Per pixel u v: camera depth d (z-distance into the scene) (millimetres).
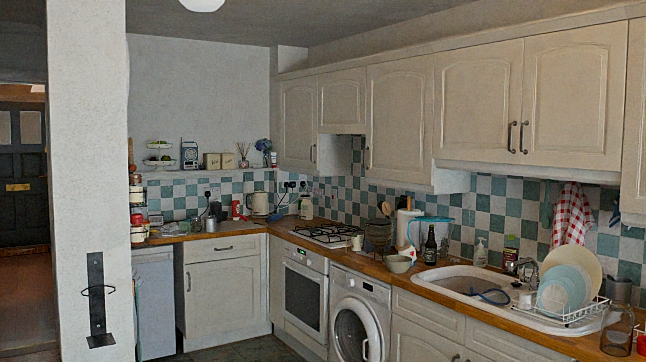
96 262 1374
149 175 3658
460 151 2454
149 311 3346
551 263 2058
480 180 2743
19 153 6644
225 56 4100
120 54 1368
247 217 4180
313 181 4326
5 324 4003
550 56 2010
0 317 4151
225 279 3626
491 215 2687
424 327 2335
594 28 1842
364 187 3684
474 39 2319
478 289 2533
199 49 3977
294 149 3947
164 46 3825
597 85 1844
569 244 2011
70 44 1297
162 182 3900
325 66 3443
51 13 1266
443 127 2555
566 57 1947
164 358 3478
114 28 1353
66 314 1346
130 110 3729
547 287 1926
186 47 3918
